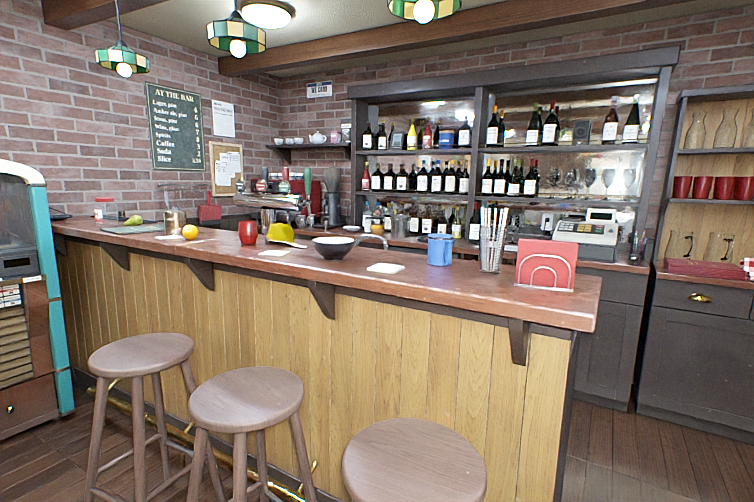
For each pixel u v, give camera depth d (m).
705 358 2.251
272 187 3.668
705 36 2.400
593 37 2.668
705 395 2.278
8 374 2.094
